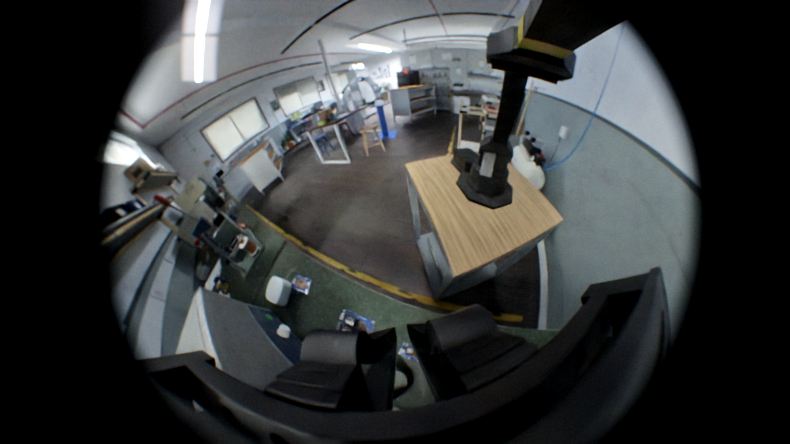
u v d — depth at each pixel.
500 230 0.340
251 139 2.779
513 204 0.383
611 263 0.211
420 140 2.365
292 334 0.198
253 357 0.075
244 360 0.060
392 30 1.999
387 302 0.252
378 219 1.396
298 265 0.325
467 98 2.938
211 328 0.055
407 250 1.158
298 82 3.349
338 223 1.444
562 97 0.477
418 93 2.985
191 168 1.227
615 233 0.214
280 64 1.799
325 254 1.237
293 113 3.710
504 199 0.389
